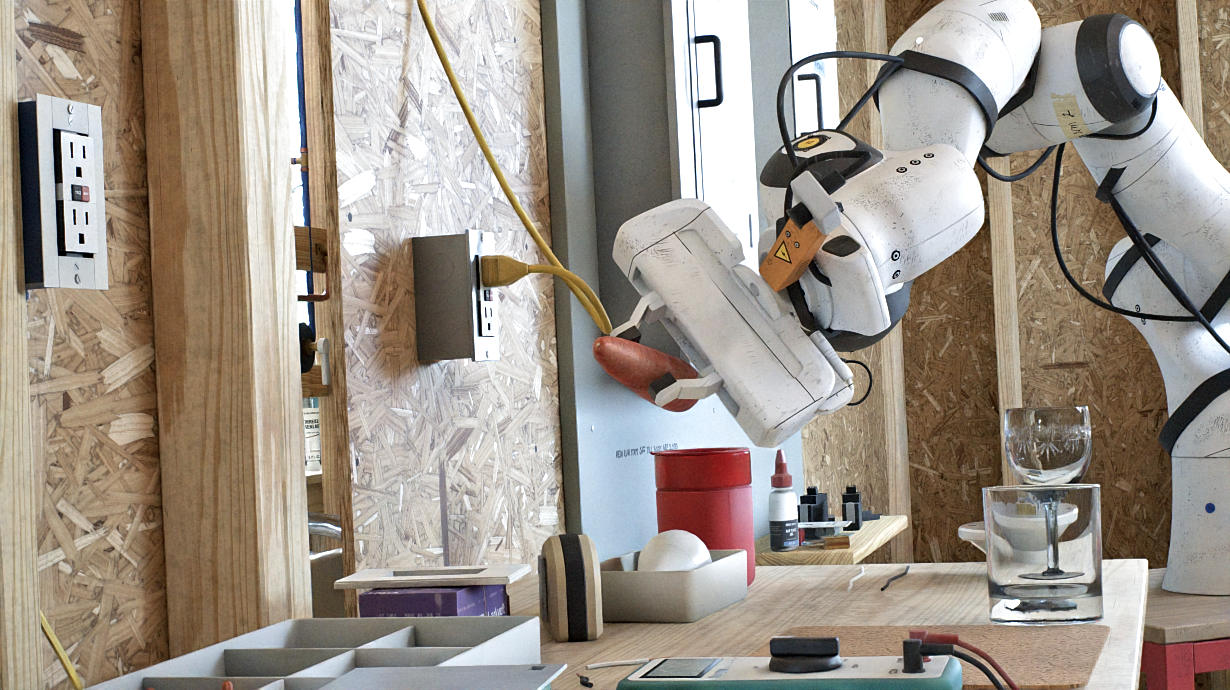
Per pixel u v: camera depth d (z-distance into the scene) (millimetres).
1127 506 4028
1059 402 4069
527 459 1808
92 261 1087
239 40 1306
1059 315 4068
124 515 1278
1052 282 4072
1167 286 1933
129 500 1285
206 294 1312
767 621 1412
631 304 1990
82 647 1220
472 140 1708
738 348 1370
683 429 2312
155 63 1323
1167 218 1890
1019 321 4093
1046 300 4076
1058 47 1744
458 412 1641
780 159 1499
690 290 1388
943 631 1298
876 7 4041
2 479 1015
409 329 1545
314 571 1584
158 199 1322
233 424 1306
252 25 1326
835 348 1555
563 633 1350
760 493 2718
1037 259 4081
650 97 1984
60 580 1200
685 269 1396
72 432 1222
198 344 1313
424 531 1554
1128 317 2032
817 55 1551
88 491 1236
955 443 4133
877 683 906
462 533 1635
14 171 1040
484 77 1746
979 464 4118
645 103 1986
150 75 1324
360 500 1435
